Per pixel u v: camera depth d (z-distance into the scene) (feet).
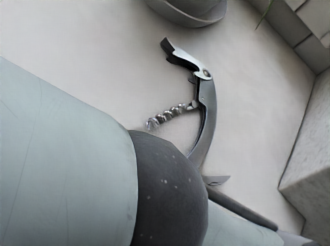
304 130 1.280
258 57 1.403
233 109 1.125
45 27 0.878
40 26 0.870
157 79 1.006
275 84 1.364
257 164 1.042
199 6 1.188
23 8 0.869
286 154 1.153
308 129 1.256
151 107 0.934
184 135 0.943
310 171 0.986
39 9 0.899
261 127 1.156
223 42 1.314
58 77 0.818
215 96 1.064
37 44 0.835
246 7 1.601
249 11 1.595
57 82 0.809
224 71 1.213
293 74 1.502
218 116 1.065
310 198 1.000
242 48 1.370
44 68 0.809
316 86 1.573
